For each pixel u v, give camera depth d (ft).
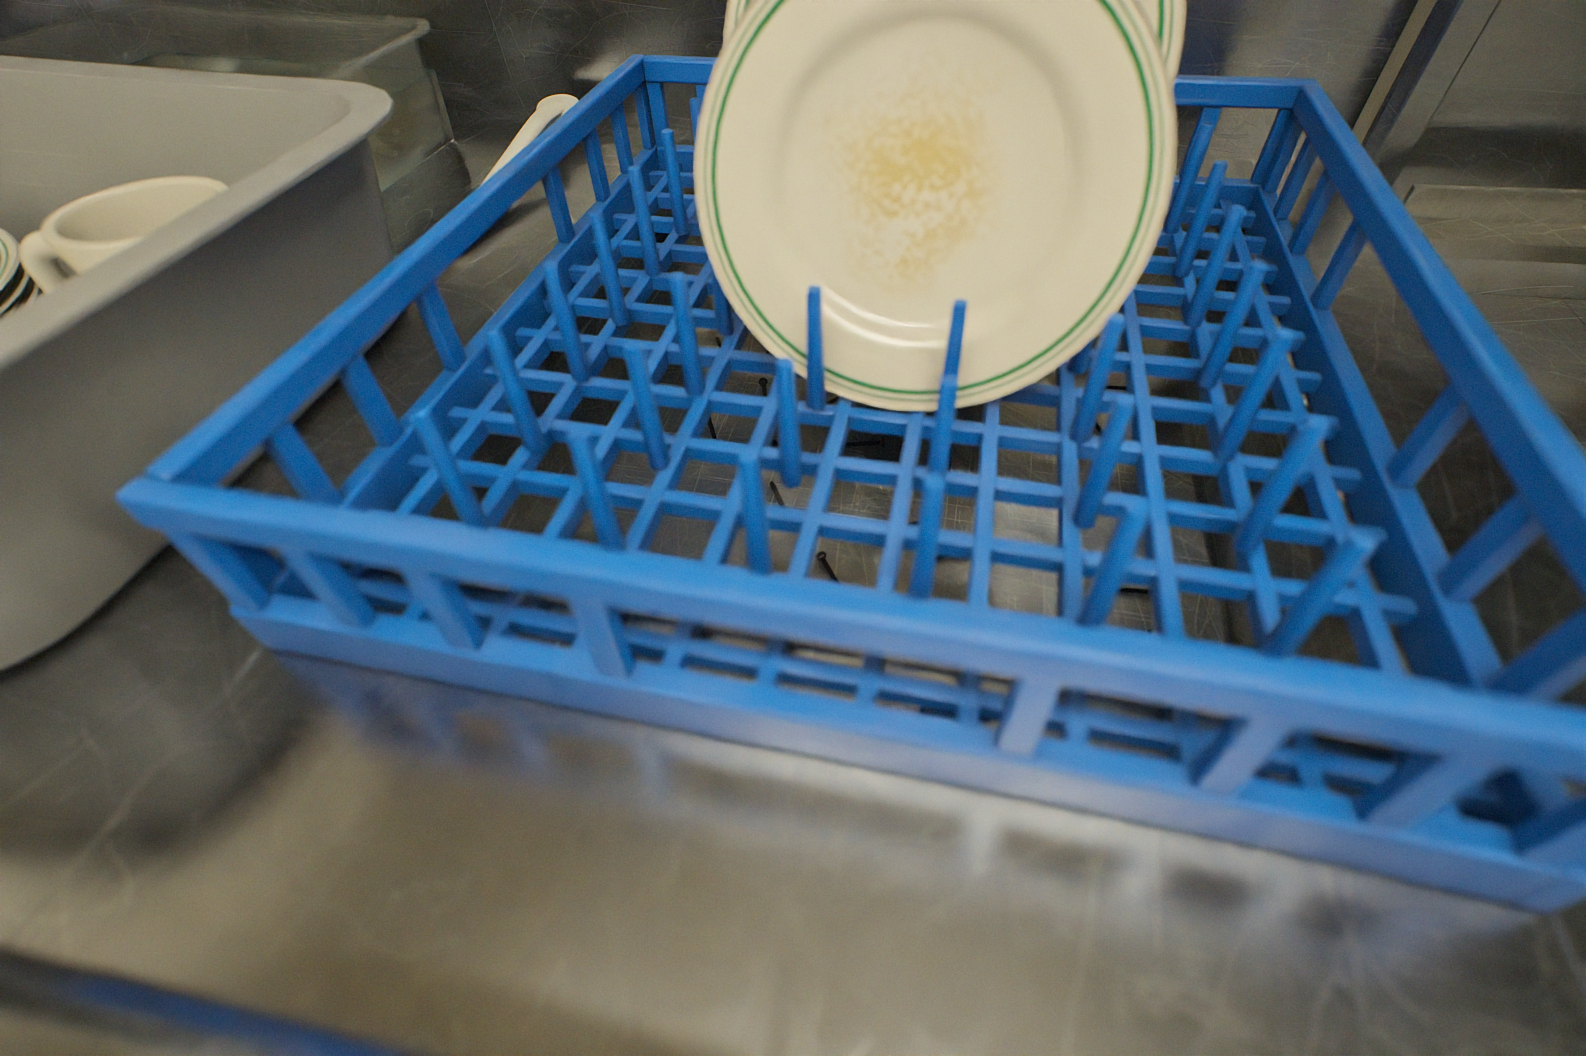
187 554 0.966
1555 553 1.178
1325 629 1.264
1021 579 1.755
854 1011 0.789
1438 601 1.012
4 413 0.981
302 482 1.107
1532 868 0.789
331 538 0.847
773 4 1.140
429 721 1.028
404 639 1.008
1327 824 0.820
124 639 1.137
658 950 0.832
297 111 1.569
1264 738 0.742
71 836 0.941
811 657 1.083
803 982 0.808
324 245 1.434
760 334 1.361
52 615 1.102
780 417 1.138
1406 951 0.819
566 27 2.311
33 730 1.041
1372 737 0.692
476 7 2.327
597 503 1.055
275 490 1.347
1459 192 1.863
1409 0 1.861
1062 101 1.140
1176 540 1.824
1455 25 1.749
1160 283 2.083
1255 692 0.683
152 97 1.617
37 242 1.417
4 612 1.045
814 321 1.235
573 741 1.003
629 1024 0.787
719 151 1.247
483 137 2.460
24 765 1.007
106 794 0.975
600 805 0.943
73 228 1.418
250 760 0.998
